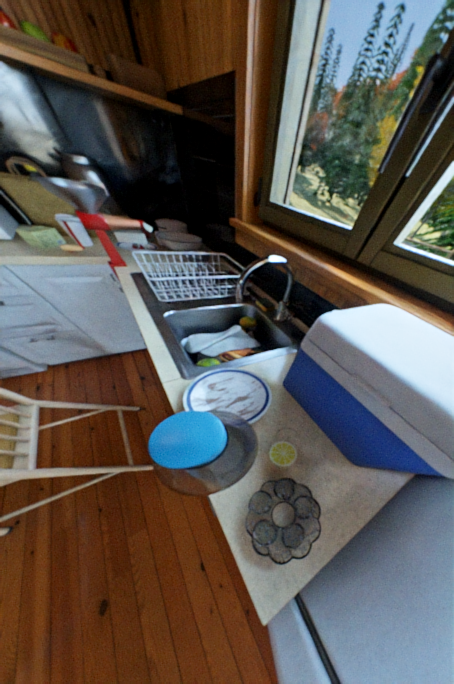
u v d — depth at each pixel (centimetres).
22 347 108.1
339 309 57.2
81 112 78.4
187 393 40.5
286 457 34.0
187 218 125.6
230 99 55.7
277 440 39.6
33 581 68.7
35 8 60.6
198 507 91.2
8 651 58.9
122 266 82.9
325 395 34.3
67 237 95.7
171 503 90.5
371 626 19.8
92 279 93.8
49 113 75.7
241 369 48.1
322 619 22.9
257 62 46.2
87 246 92.1
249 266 46.1
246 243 84.2
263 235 65.5
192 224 126.1
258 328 82.3
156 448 7.6
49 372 127.9
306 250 60.3
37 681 56.5
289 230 64.8
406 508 34.5
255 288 90.7
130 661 61.1
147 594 70.9
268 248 70.3
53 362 131.0
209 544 83.0
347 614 22.1
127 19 67.4
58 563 72.5
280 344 72.4
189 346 69.3
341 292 52.7
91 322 113.1
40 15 61.6
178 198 114.9
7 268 77.6
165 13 62.8
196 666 62.4
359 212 45.3
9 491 84.1
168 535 82.8
